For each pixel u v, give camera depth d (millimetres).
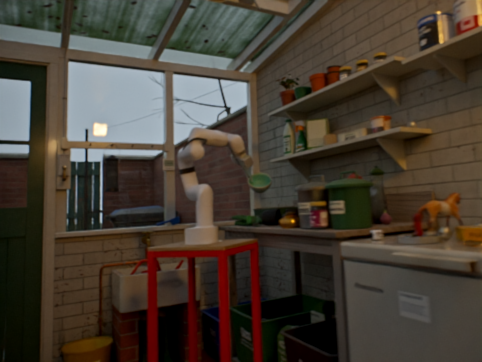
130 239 2793
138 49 3058
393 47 2111
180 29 2848
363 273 1364
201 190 1984
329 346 2020
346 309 1544
